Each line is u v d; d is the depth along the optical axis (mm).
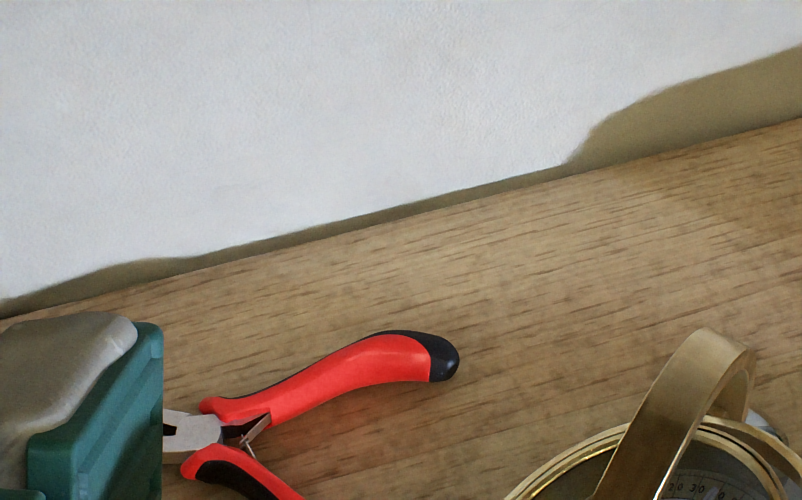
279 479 444
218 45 454
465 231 521
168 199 496
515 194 531
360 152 506
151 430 119
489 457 464
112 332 114
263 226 519
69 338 111
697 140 555
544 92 512
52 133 461
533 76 504
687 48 517
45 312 504
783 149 541
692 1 501
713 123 550
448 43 482
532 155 533
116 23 437
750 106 549
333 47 469
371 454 465
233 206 507
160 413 120
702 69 527
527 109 515
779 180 531
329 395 471
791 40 530
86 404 103
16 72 440
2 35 429
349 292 506
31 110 452
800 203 524
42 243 494
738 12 511
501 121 516
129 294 508
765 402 473
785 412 471
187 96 466
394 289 506
